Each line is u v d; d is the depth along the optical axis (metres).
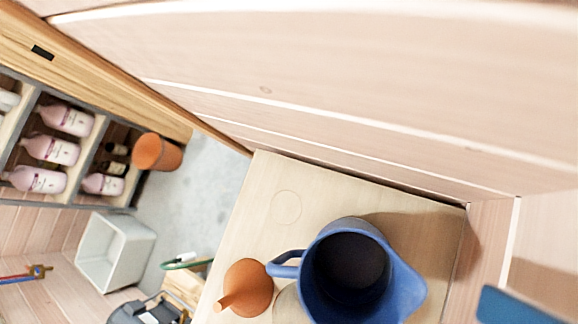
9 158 1.094
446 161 0.209
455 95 0.114
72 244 1.525
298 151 0.432
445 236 0.332
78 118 1.198
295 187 0.431
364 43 0.103
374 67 0.117
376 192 0.383
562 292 0.143
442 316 0.312
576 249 0.143
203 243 1.399
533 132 0.116
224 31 0.132
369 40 0.100
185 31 0.146
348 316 0.217
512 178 0.188
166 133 1.474
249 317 0.375
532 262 0.183
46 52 0.797
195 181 1.556
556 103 0.089
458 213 0.335
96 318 1.062
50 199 1.337
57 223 1.404
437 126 0.152
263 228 0.427
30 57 0.748
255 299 0.360
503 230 0.239
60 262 1.346
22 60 0.734
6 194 1.111
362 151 0.279
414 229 0.349
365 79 0.131
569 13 0.057
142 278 1.467
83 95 0.969
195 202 1.506
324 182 0.416
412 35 0.088
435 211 0.347
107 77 0.306
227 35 0.135
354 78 0.134
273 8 0.101
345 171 0.465
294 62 0.140
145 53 0.208
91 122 1.272
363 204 0.384
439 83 0.110
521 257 0.198
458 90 0.109
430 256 0.331
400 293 0.191
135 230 1.411
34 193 1.245
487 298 0.140
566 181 0.152
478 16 0.070
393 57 0.105
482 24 0.072
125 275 1.327
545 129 0.109
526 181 0.182
